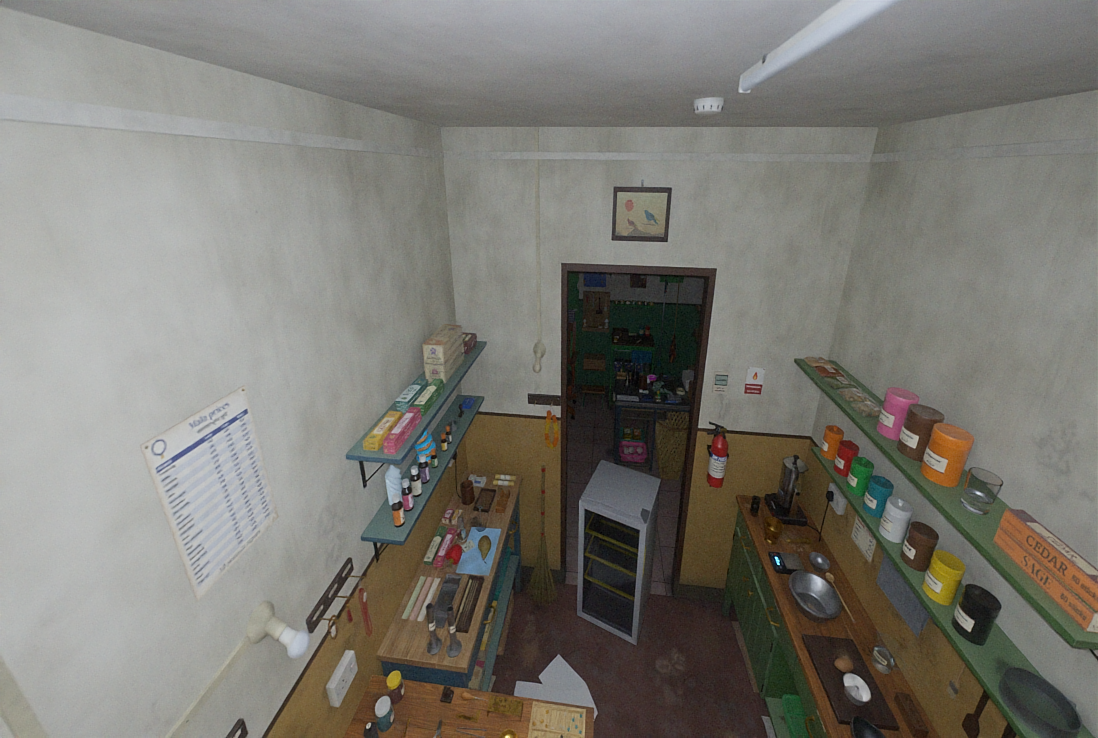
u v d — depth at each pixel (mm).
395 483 1761
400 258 1886
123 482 818
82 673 763
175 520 919
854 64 900
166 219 880
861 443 2084
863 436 2071
